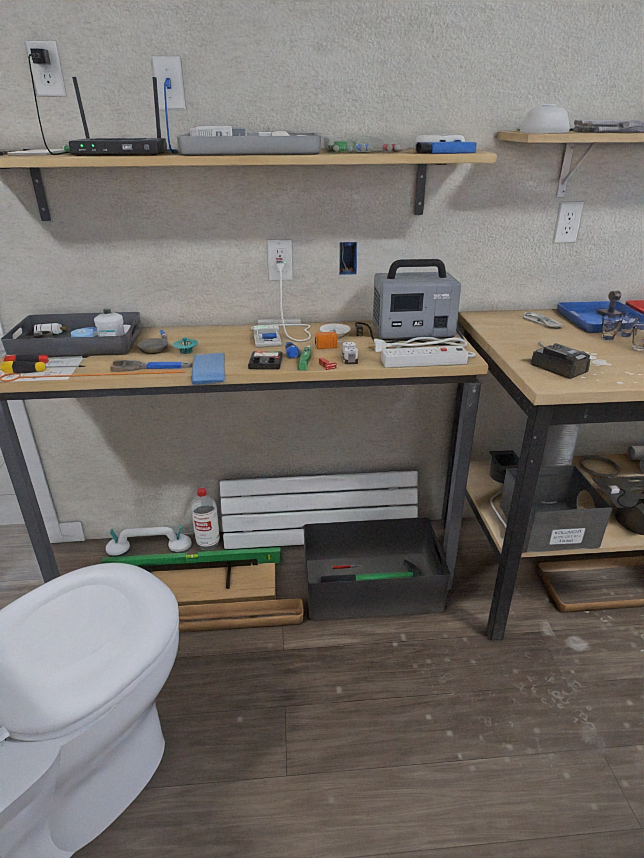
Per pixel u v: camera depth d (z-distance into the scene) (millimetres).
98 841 1224
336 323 1746
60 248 1592
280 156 1311
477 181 1601
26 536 2102
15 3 1324
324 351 1544
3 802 915
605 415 1344
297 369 1437
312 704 1505
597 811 1274
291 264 1665
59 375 1400
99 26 1358
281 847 1213
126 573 1288
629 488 1688
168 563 1936
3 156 1303
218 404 1868
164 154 1351
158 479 1988
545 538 1558
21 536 2102
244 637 1697
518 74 1482
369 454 2013
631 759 1376
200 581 1846
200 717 1473
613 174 1623
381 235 1650
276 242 1629
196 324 1731
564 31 1444
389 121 1509
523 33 1439
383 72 1454
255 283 1686
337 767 1360
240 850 1208
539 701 1511
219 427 1910
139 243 1604
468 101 1502
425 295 1553
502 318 1722
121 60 1394
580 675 1580
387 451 2013
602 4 1423
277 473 2019
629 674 1583
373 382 1478
